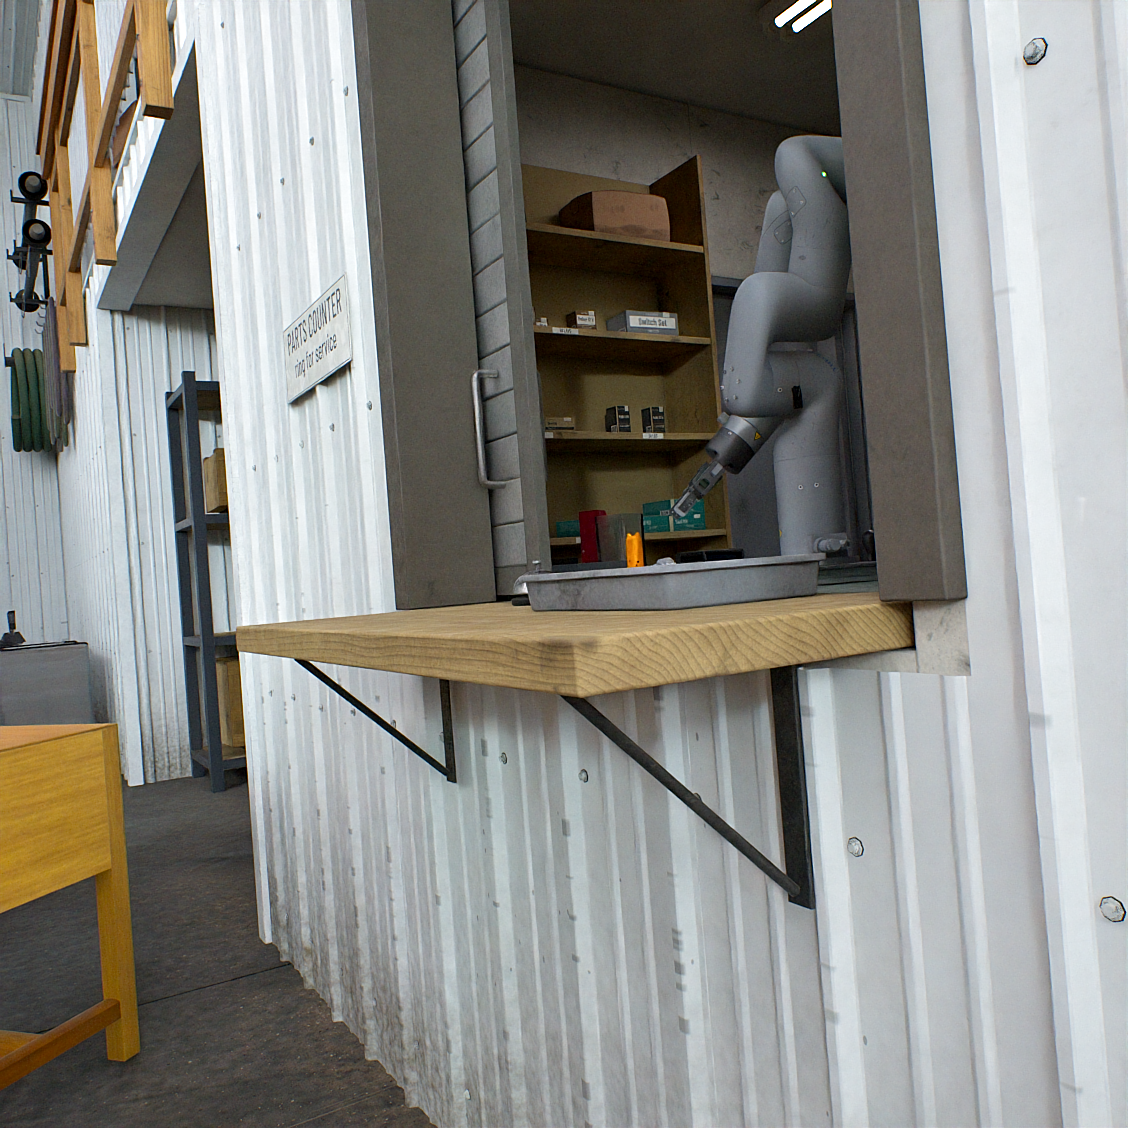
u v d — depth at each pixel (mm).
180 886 3398
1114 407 649
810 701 881
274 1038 2179
